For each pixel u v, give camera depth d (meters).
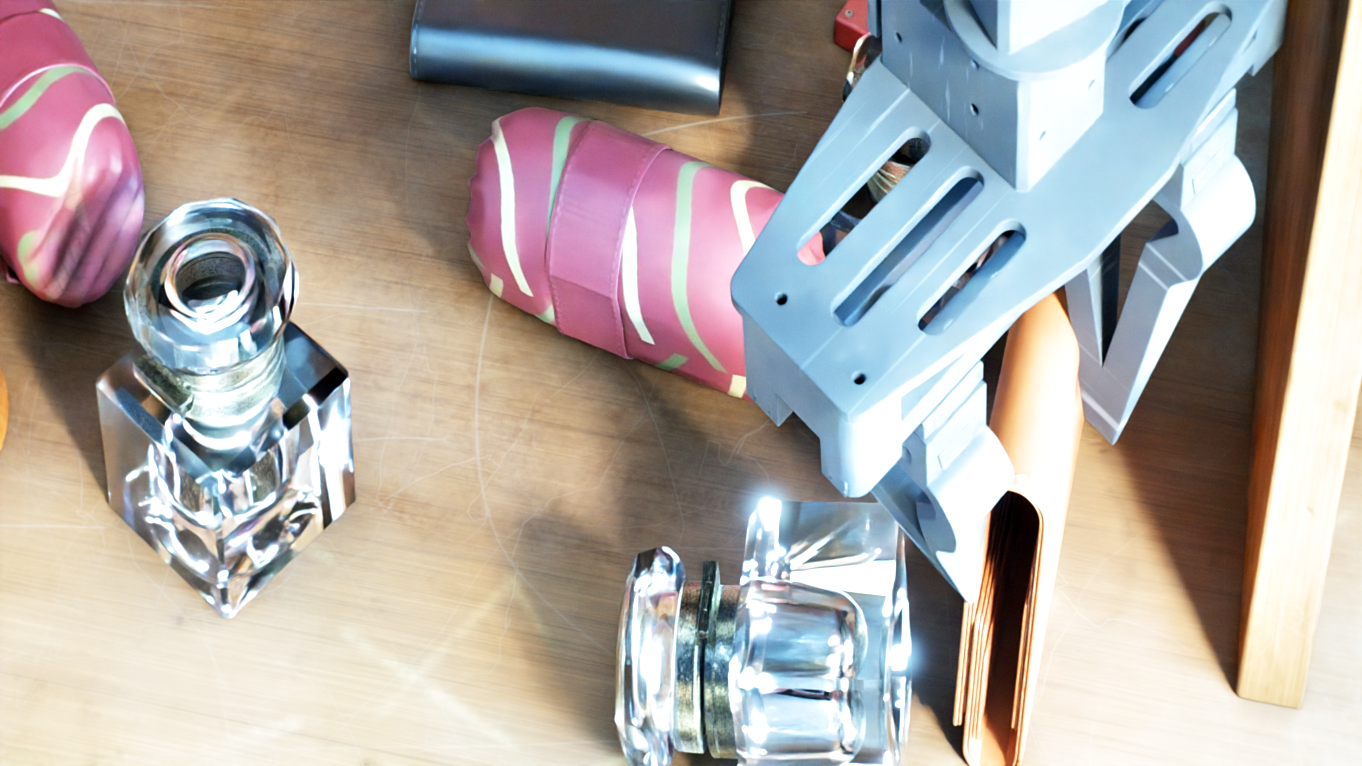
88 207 0.880
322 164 0.951
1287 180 0.854
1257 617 0.818
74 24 0.986
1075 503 0.876
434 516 0.869
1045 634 0.848
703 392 0.899
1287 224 0.834
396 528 0.866
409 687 0.834
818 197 0.703
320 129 0.960
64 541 0.861
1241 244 0.938
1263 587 0.812
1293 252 0.799
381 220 0.937
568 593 0.854
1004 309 0.685
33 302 0.915
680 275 0.858
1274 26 0.739
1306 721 0.833
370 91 0.971
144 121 0.961
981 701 0.808
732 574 0.859
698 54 0.956
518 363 0.904
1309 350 0.767
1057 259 0.690
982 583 0.799
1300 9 0.880
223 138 0.957
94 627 0.844
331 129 0.960
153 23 0.987
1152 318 0.770
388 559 0.860
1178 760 0.824
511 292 0.890
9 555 0.858
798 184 0.706
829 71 0.980
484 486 0.876
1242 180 0.750
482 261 0.888
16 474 0.875
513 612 0.849
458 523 0.868
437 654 0.840
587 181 0.867
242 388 0.827
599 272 0.866
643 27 0.962
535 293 0.883
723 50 0.960
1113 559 0.865
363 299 0.918
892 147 0.710
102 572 0.855
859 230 0.698
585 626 0.847
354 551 0.861
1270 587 0.812
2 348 0.904
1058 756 0.824
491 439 0.886
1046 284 0.687
